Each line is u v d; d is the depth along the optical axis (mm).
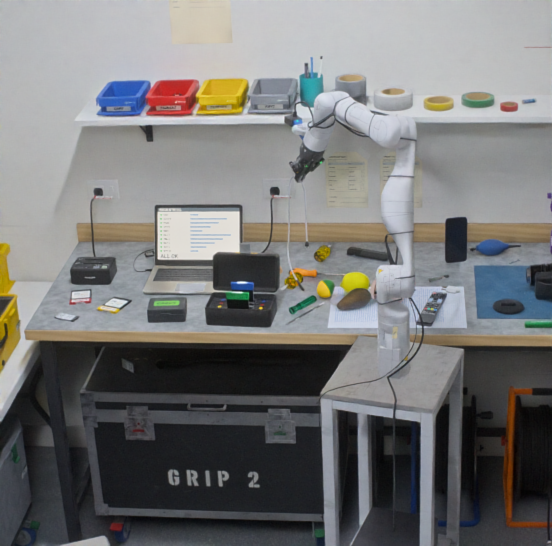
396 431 4869
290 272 4363
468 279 4285
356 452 4991
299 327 4027
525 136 4397
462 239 4380
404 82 4367
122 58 4444
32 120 4579
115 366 4425
